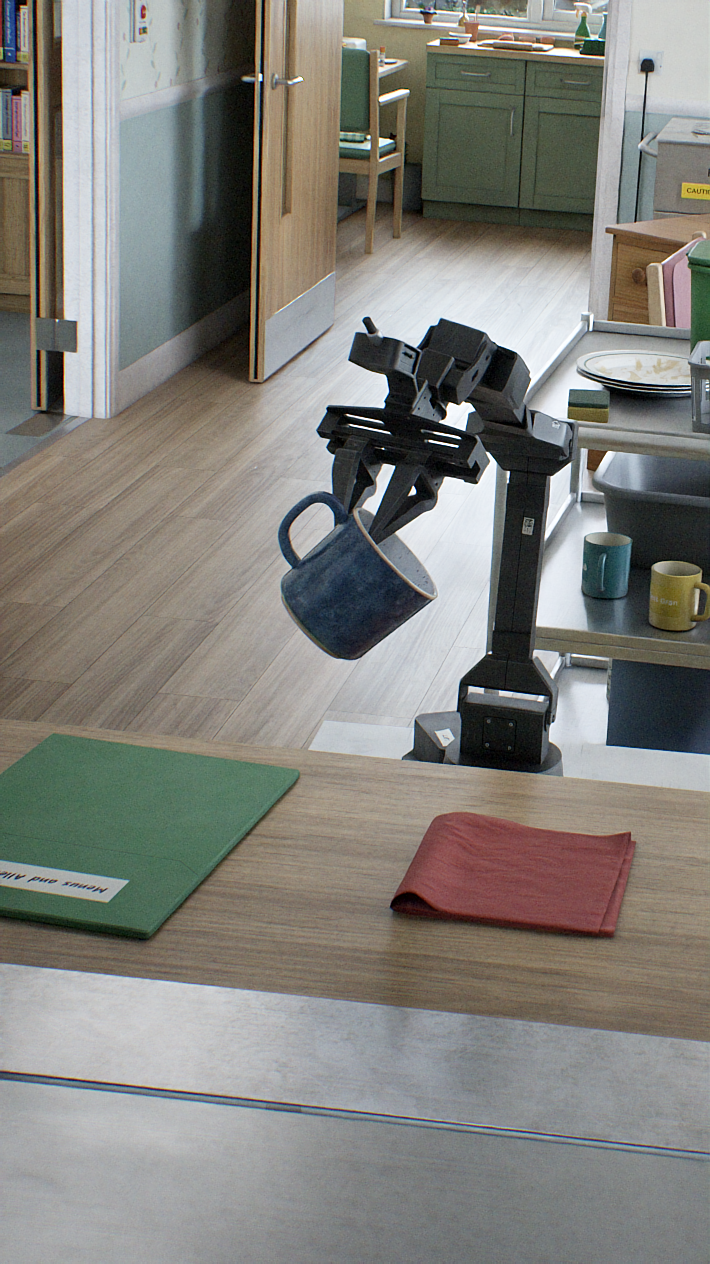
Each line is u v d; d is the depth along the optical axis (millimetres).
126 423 6611
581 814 1940
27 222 7848
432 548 5632
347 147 9680
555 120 10518
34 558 5333
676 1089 1512
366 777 1985
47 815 1846
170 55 6941
